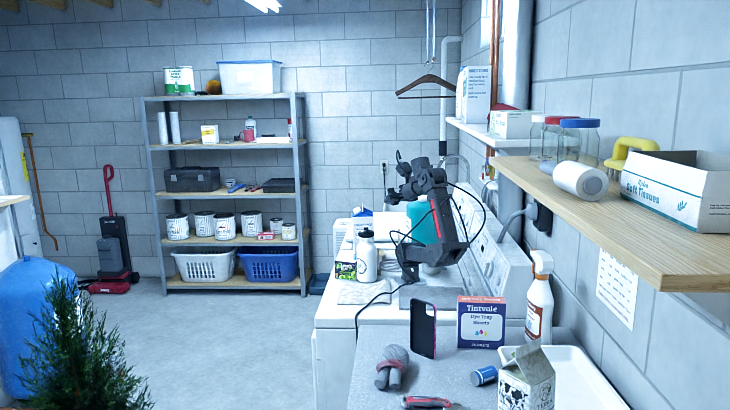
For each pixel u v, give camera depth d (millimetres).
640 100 1011
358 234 1777
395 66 3921
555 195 817
